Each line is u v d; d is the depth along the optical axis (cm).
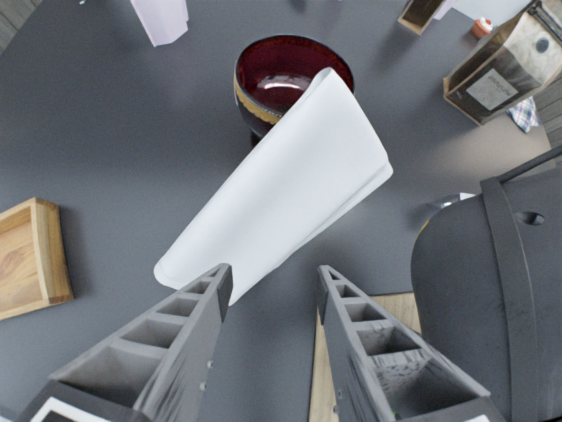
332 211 20.0
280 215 19.0
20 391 17.9
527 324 6.3
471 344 8.4
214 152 30.9
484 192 11.1
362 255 30.8
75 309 23.3
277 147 15.1
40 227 20.8
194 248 17.2
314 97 14.1
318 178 18.2
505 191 9.7
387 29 44.2
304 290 28.7
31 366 19.6
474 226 9.9
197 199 29.2
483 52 29.7
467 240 9.9
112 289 24.9
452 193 35.8
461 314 9.2
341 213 22.8
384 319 5.5
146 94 31.5
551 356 5.4
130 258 26.2
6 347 19.1
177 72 33.1
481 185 12.2
